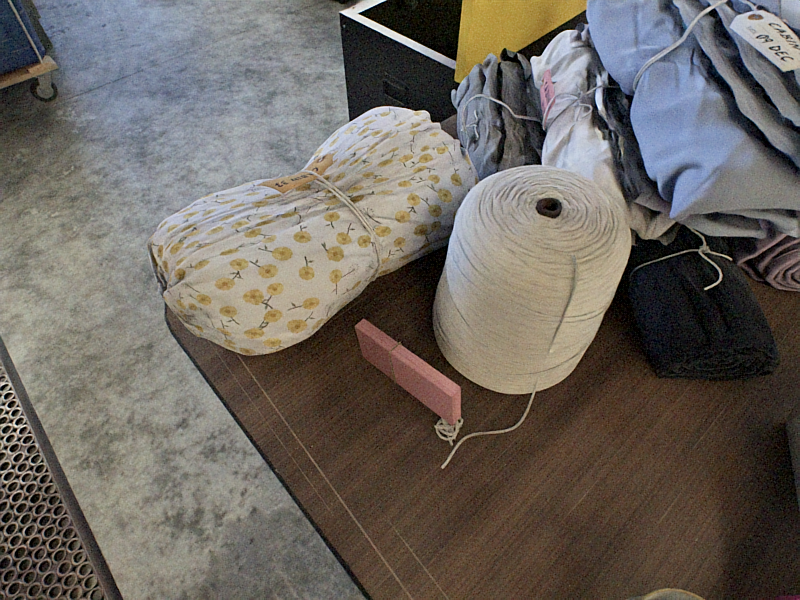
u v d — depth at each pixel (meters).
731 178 0.356
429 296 0.545
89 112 2.011
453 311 0.426
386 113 0.525
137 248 1.573
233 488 1.137
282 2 2.582
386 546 0.398
